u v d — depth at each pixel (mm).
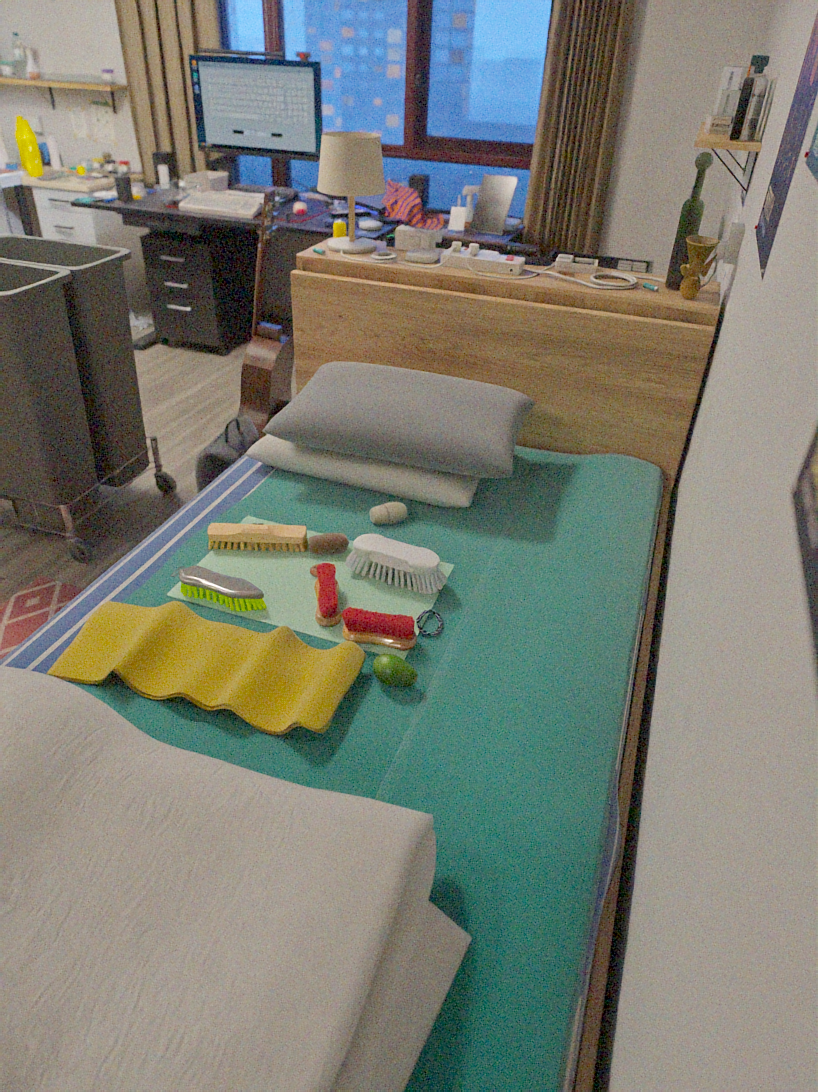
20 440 2240
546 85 3440
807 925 389
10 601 2279
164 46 3940
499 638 1504
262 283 2489
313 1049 756
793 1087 359
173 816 988
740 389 1215
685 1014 608
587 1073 943
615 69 3310
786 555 627
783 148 1405
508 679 1398
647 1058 719
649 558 1749
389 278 2166
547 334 2045
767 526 736
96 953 840
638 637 1545
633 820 1318
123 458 2607
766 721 567
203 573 1582
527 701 1338
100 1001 791
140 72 4043
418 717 1328
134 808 996
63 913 879
